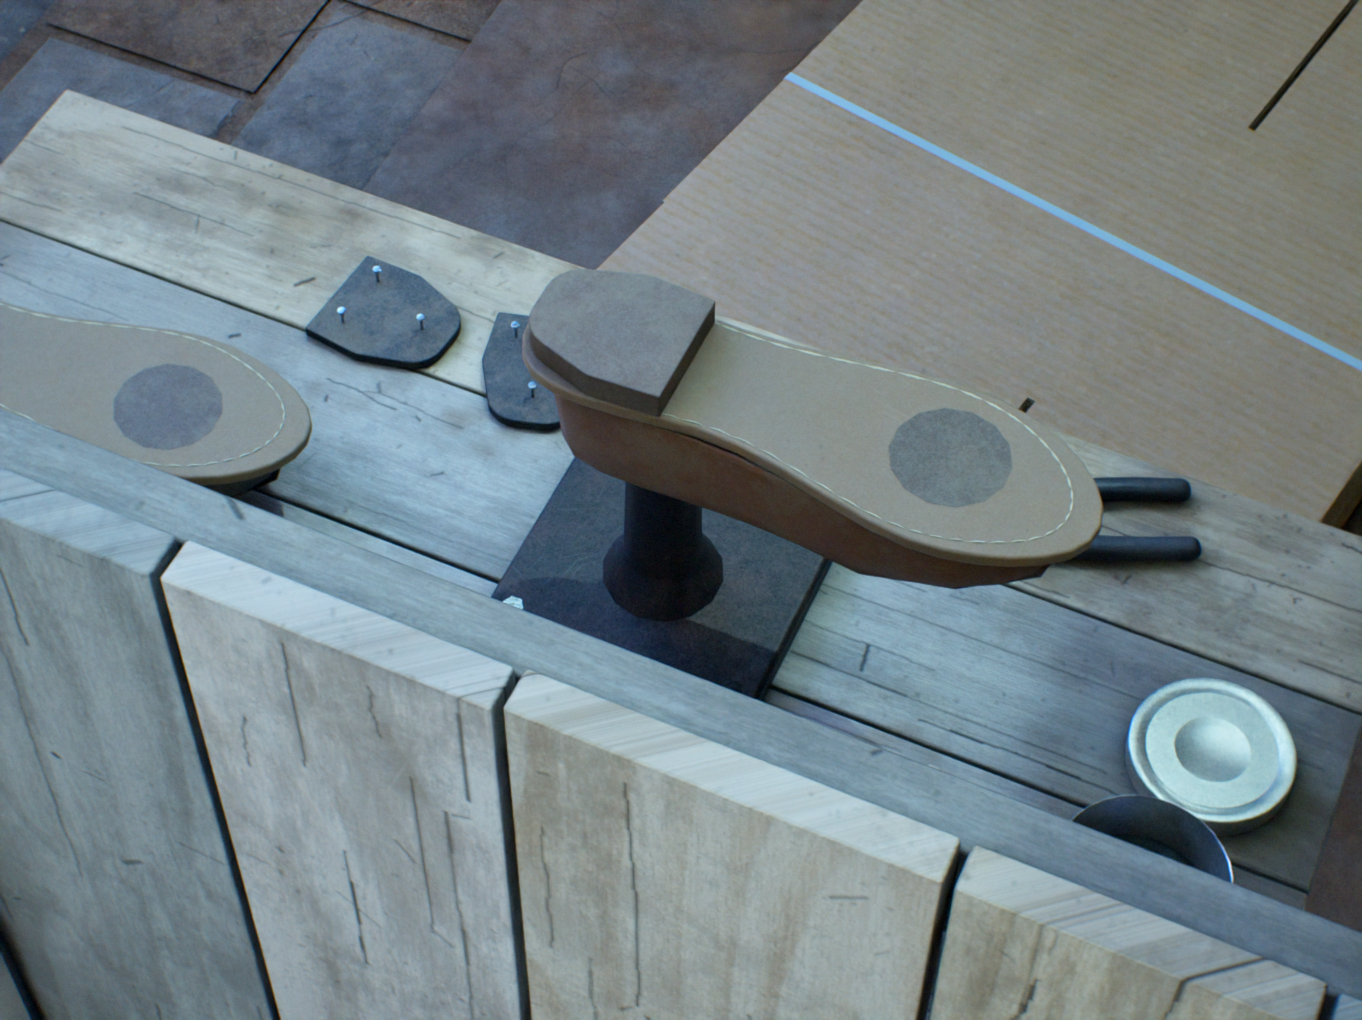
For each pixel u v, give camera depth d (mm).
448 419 1420
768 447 1165
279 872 1037
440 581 894
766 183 2255
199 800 1015
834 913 858
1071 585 1355
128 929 1163
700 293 2171
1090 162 2278
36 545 905
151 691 956
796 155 2278
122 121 1564
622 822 875
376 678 870
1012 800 842
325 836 990
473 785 900
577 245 2349
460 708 861
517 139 2435
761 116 2308
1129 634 1336
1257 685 1317
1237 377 2122
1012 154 2283
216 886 1077
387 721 891
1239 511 1388
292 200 1524
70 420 1326
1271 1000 788
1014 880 813
